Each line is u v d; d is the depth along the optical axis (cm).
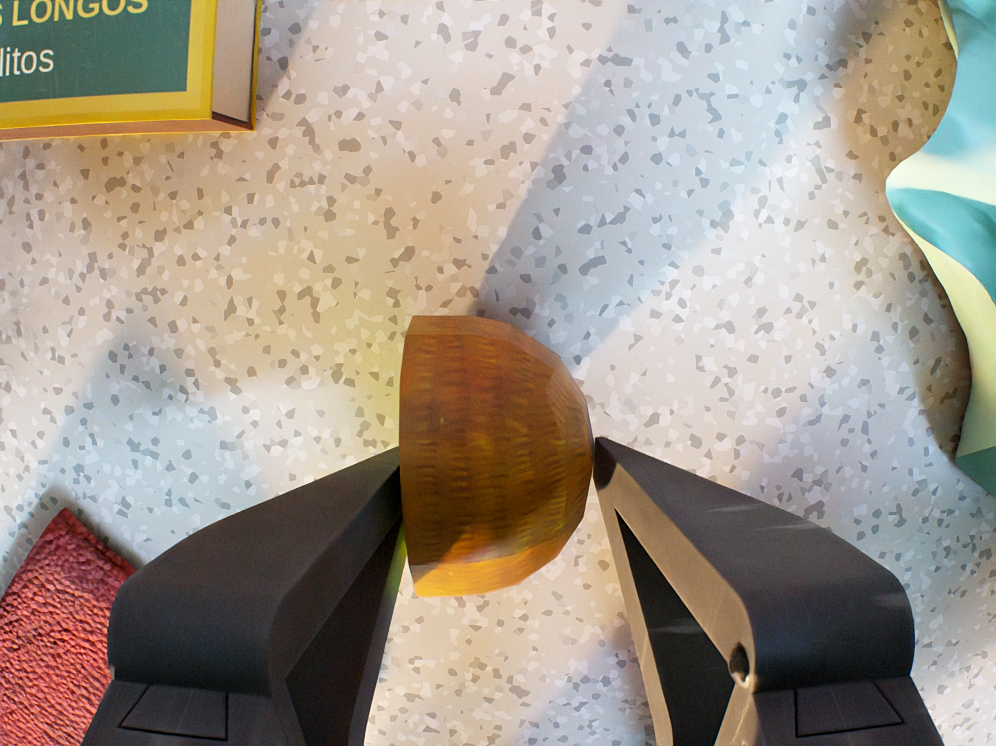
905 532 17.4
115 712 6.5
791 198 15.5
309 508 10.0
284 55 14.8
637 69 14.9
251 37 14.4
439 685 18.4
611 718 18.7
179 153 15.3
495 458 11.4
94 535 17.2
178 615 6.9
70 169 15.3
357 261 15.9
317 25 14.7
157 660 6.8
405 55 14.9
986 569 17.7
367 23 14.7
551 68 14.9
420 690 18.5
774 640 6.8
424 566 11.7
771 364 16.4
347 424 16.8
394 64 14.9
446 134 15.3
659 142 15.3
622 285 16.0
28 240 15.7
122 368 16.5
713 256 15.8
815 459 16.9
